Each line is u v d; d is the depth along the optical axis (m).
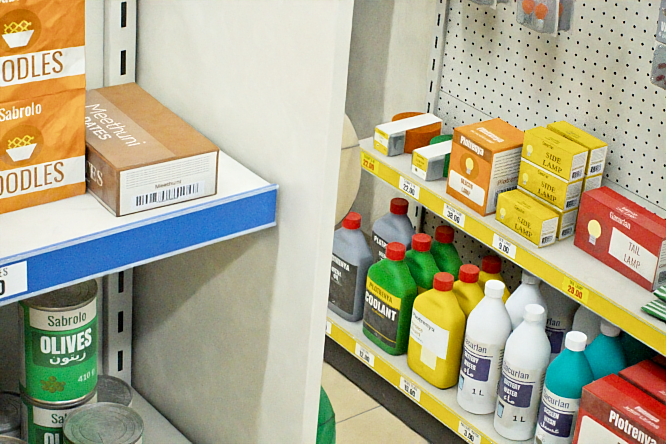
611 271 2.693
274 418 1.432
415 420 3.026
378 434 3.033
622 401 2.561
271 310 1.389
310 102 1.260
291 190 1.315
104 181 1.252
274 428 1.436
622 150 2.779
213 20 1.350
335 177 1.280
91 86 1.463
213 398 1.519
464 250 3.215
